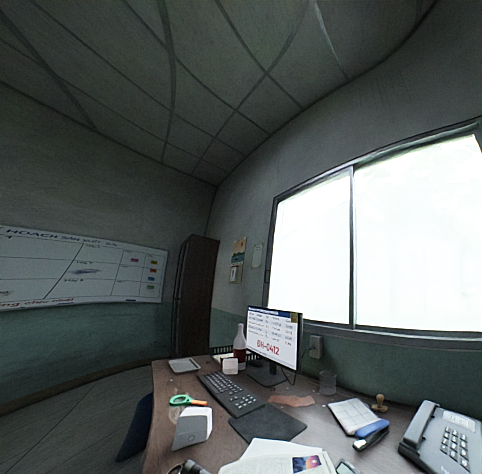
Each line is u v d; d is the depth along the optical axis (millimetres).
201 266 1946
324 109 1370
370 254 913
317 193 1209
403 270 796
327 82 1269
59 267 1395
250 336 998
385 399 666
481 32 678
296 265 1196
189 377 686
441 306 670
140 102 1339
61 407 1257
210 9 910
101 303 1530
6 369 1299
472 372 506
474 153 658
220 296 1850
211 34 973
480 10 707
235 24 932
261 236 1507
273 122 1727
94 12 1025
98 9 1012
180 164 2194
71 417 1159
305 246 1178
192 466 310
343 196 1061
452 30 767
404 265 797
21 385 1325
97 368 1494
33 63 1295
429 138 782
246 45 996
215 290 1977
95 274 1510
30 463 966
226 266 1875
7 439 1127
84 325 1455
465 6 756
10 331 1300
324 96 1421
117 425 1040
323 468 312
